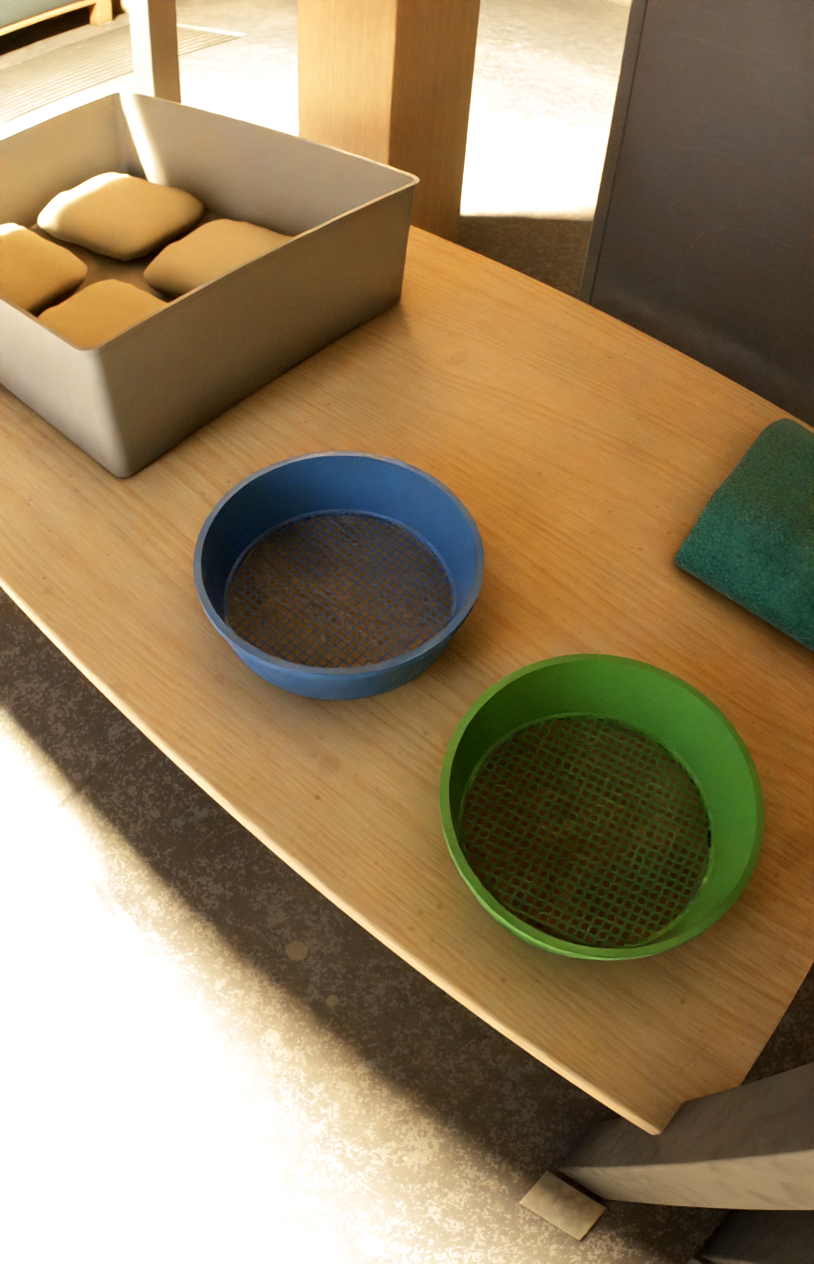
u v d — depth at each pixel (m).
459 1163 0.556
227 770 0.517
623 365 0.788
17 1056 0.572
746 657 0.591
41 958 0.628
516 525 0.653
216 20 2.305
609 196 0.821
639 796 0.518
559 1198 0.534
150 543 0.622
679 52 0.656
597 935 0.462
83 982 0.621
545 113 1.774
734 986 0.446
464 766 0.505
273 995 0.633
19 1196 0.495
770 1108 0.280
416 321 0.809
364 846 0.493
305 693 0.544
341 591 0.601
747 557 0.601
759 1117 0.283
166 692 0.547
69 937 0.643
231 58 1.991
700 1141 0.324
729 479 0.640
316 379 0.746
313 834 0.495
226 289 0.616
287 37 2.136
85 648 0.562
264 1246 0.501
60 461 0.671
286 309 0.691
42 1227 0.482
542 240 1.357
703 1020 0.433
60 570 0.602
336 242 0.686
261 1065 0.596
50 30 2.381
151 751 0.759
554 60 2.093
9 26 2.085
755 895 0.482
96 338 0.690
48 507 0.639
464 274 0.869
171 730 0.530
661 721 0.536
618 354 0.799
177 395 0.646
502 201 1.442
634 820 0.511
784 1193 0.259
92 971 0.628
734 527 0.611
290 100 1.752
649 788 0.525
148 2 0.897
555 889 0.482
